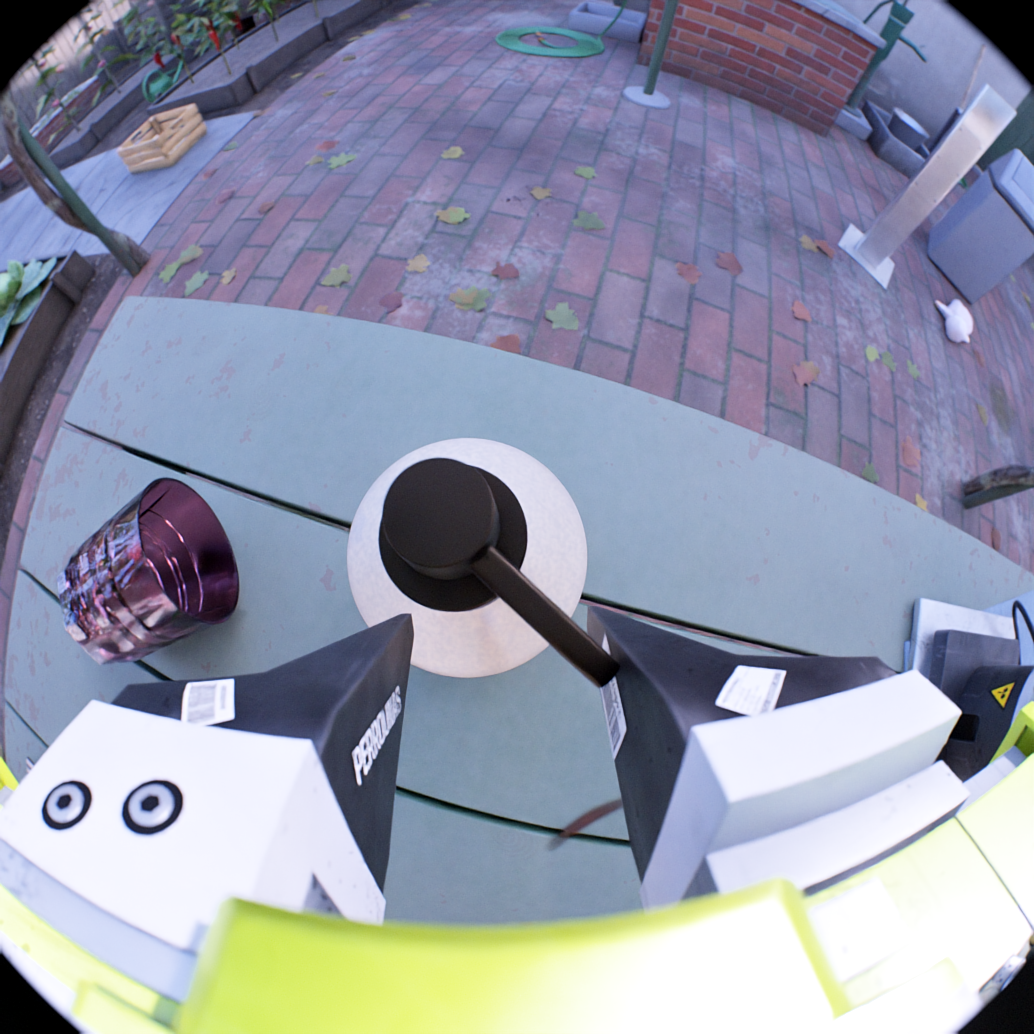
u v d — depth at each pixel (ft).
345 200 3.967
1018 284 4.814
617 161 4.220
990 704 0.580
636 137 4.369
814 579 0.827
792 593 0.820
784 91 4.404
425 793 0.726
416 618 0.368
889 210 3.320
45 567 0.760
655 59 3.867
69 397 3.443
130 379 0.868
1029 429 3.913
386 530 0.240
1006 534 3.521
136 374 0.871
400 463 0.423
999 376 4.043
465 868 0.696
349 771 0.173
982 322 4.253
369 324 0.902
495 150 4.186
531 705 0.766
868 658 0.179
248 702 0.169
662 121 4.514
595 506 0.840
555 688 0.773
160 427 0.844
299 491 0.826
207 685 0.178
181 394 0.861
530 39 5.094
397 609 0.373
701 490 0.854
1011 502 3.618
